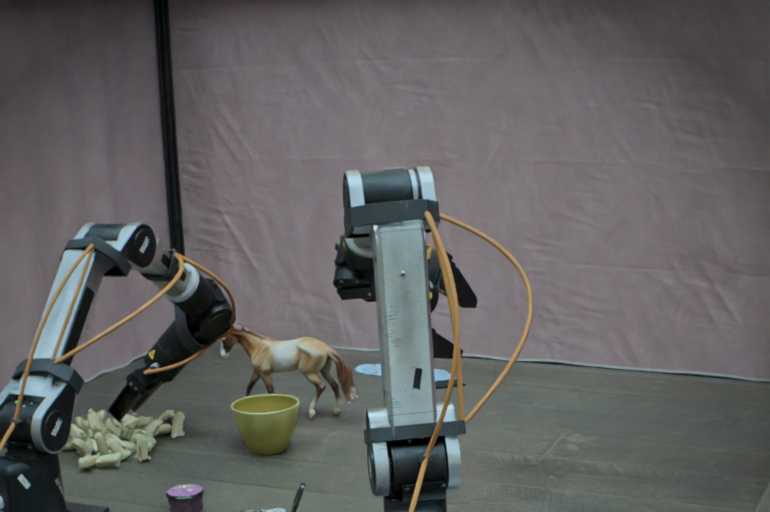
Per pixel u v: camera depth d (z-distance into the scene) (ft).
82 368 7.864
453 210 7.724
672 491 5.666
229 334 6.485
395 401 4.514
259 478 6.070
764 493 5.593
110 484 6.094
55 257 7.531
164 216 8.434
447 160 7.625
